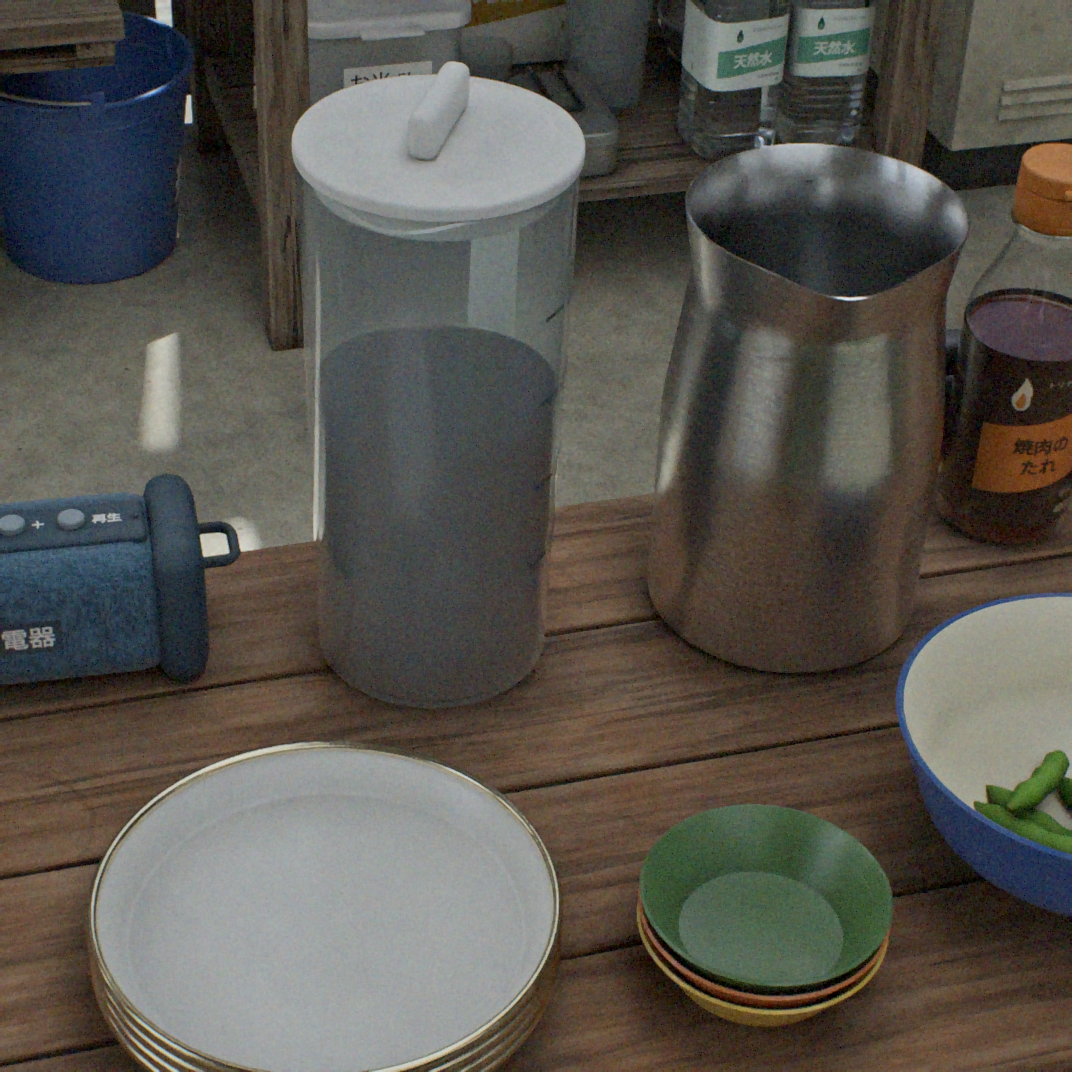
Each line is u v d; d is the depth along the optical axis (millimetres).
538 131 881
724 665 1016
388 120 884
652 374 2656
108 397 2580
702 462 968
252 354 2661
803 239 1010
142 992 822
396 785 906
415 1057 803
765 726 984
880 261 1005
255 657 1009
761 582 982
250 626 1026
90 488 2441
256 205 2714
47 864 905
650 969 871
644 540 1087
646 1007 856
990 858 860
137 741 963
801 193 997
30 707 978
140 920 850
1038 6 2860
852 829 936
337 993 825
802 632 995
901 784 958
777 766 964
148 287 2772
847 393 930
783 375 929
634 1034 845
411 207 837
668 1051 840
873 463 950
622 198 2990
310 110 894
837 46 2698
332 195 849
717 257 919
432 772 902
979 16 2845
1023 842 834
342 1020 815
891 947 884
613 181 2686
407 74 2605
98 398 2577
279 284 2617
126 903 853
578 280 2820
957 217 953
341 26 2538
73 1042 834
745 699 998
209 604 1037
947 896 907
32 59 2457
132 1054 806
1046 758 942
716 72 2664
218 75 2873
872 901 858
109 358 2644
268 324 2664
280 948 841
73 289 2762
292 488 2453
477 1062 799
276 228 2575
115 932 838
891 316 913
